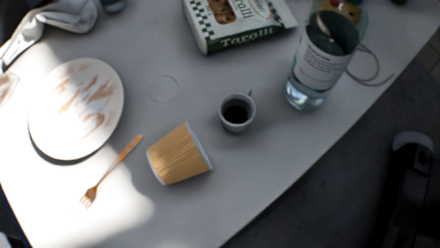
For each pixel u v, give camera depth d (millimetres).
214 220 541
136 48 658
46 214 533
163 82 630
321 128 602
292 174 571
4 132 588
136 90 624
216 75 636
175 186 560
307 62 474
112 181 561
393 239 1028
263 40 668
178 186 561
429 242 1049
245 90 626
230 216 544
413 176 1126
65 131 587
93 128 590
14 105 611
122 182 560
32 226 523
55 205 540
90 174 564
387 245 1033
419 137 1178
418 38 692
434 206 1102
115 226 532
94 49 658
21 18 985
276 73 640
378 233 1128
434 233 1062
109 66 615
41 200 542
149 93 621
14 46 641
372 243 1141
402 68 656
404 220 1065
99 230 529
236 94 560
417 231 1069
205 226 537
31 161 568
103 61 647
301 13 698
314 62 460
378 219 1191
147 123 600
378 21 702
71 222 531
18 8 946
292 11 699
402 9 724
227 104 579
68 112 601
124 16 690
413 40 688
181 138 505
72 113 600
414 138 1185
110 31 675
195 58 650
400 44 680
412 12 723
